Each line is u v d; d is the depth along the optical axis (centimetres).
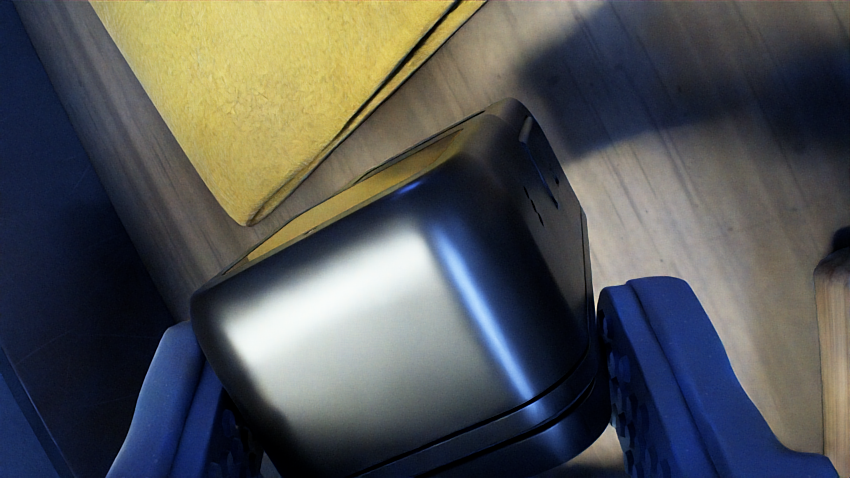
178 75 25.2
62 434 29.0
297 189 25.5
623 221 18.8
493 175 7.7
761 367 18.0
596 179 18.9
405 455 7.9
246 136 24.2
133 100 29.4
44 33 31.7
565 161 19.2
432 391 7.6
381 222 7.3
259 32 22.3
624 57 17.3
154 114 28.8
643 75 17.2
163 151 29.3
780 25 15.0
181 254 31.2
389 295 7.4
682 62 16.5
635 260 19.0
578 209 13.1
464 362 7.5
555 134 19.1
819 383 17.2
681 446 7.4
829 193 15.6
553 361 7.6
